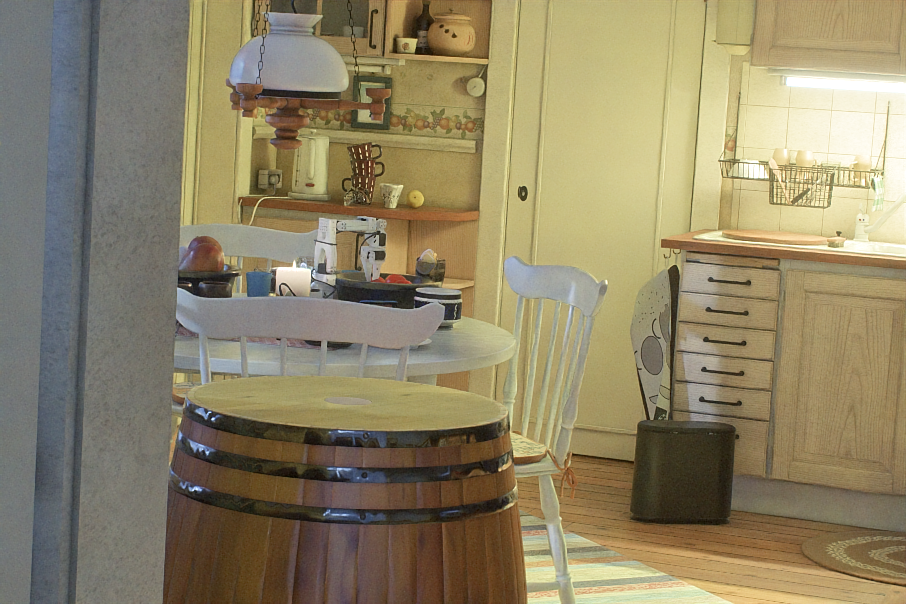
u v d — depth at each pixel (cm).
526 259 788.0
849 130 741.3
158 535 223.1
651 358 715.8
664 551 641.5
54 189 202.4
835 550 654.1
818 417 692.0
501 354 514.1
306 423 310.5
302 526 307.3
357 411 323.7
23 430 197.8
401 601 308.3
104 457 210.5
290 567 307.1
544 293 558.3
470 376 797.2
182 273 554.7
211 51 784.8
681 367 706.5
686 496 681.1
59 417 204.4
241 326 451.8
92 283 204.9
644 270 772.6
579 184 778.4
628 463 781.0
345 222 551.9
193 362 473.3
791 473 696.5
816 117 745.0
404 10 774.7
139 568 219.8
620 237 774.7
